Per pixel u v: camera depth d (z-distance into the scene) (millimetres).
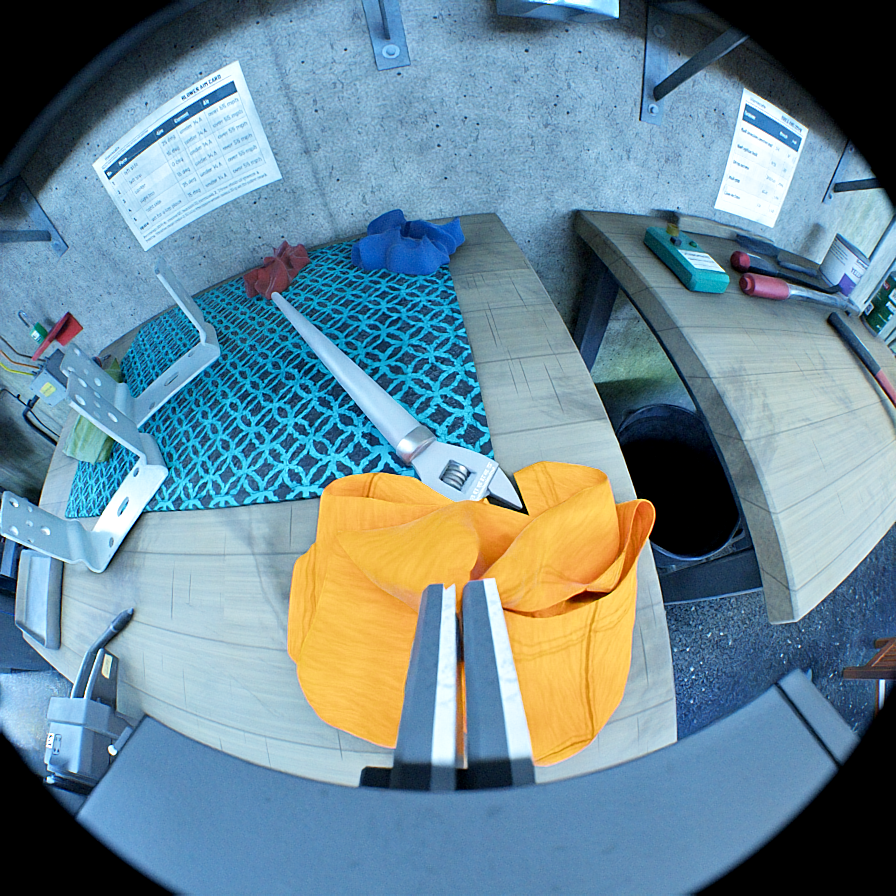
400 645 147
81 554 176
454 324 273
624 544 157
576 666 130
